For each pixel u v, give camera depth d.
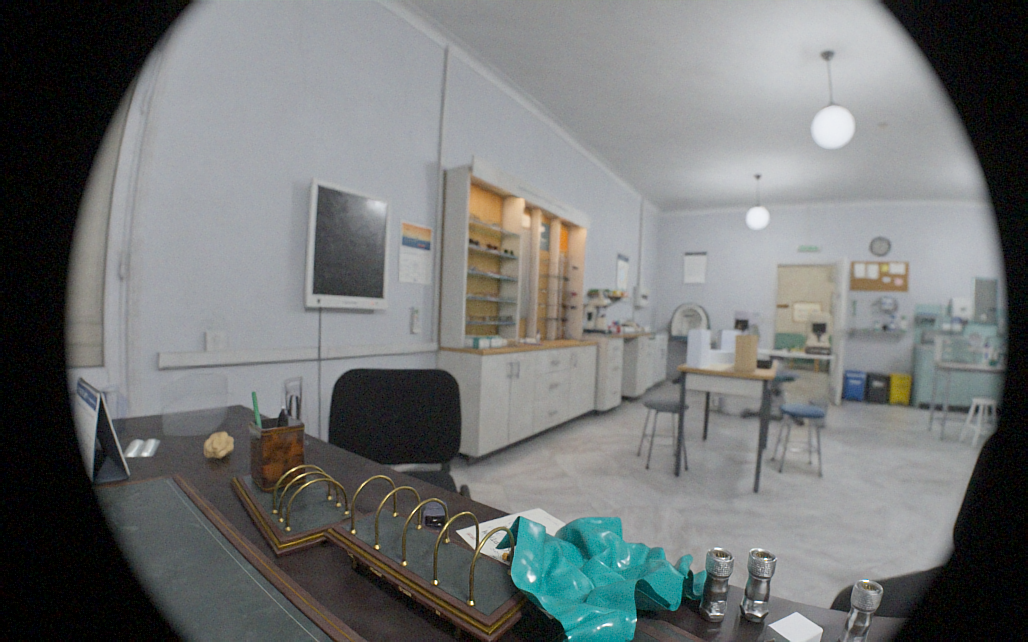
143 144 1.421
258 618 0.330
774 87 3.180
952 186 4.583
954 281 5.138
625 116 3.962
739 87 3.252
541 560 0.401
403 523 0.499
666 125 4.090
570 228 4.487
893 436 3.724
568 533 0.511
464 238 2.817
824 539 1.874
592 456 3.108
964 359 3.543
